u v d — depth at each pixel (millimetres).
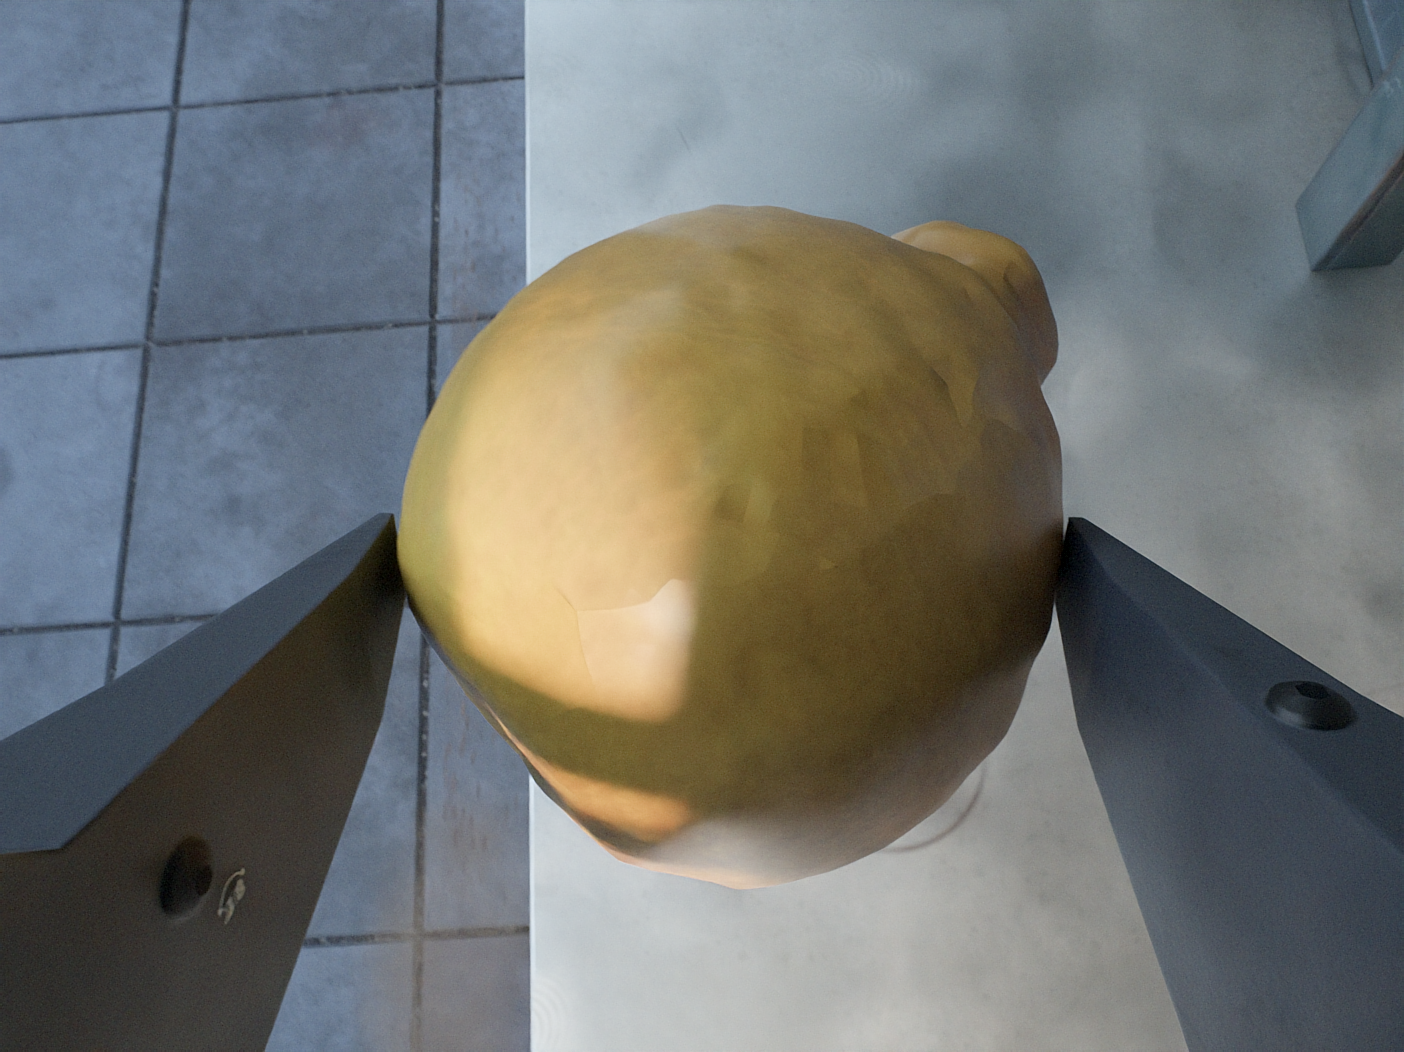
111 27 1376
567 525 98
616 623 97
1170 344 262
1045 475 111
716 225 113
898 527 97
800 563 95
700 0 301
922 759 108
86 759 83
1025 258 130
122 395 1217
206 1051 94
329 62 1341
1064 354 263
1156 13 292
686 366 99
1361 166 241
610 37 299
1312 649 239
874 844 115
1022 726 237
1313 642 239
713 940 227
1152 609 104
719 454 95
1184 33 289
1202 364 260
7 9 1395
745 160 285
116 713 89
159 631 1131
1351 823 77
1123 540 248
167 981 87
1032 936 224
